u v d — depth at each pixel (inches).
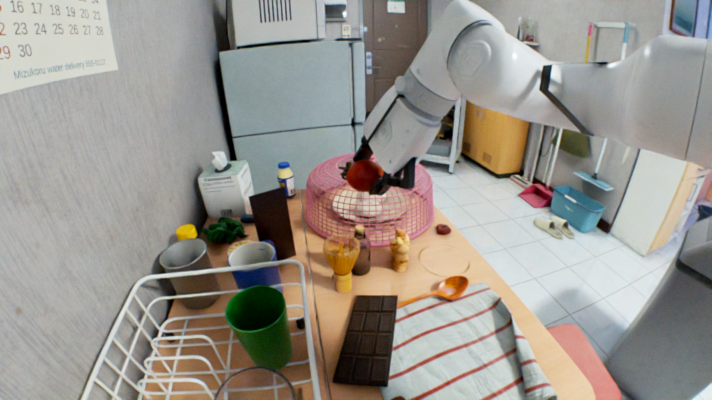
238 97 40.26
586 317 44.99
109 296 12.39
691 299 21.56
